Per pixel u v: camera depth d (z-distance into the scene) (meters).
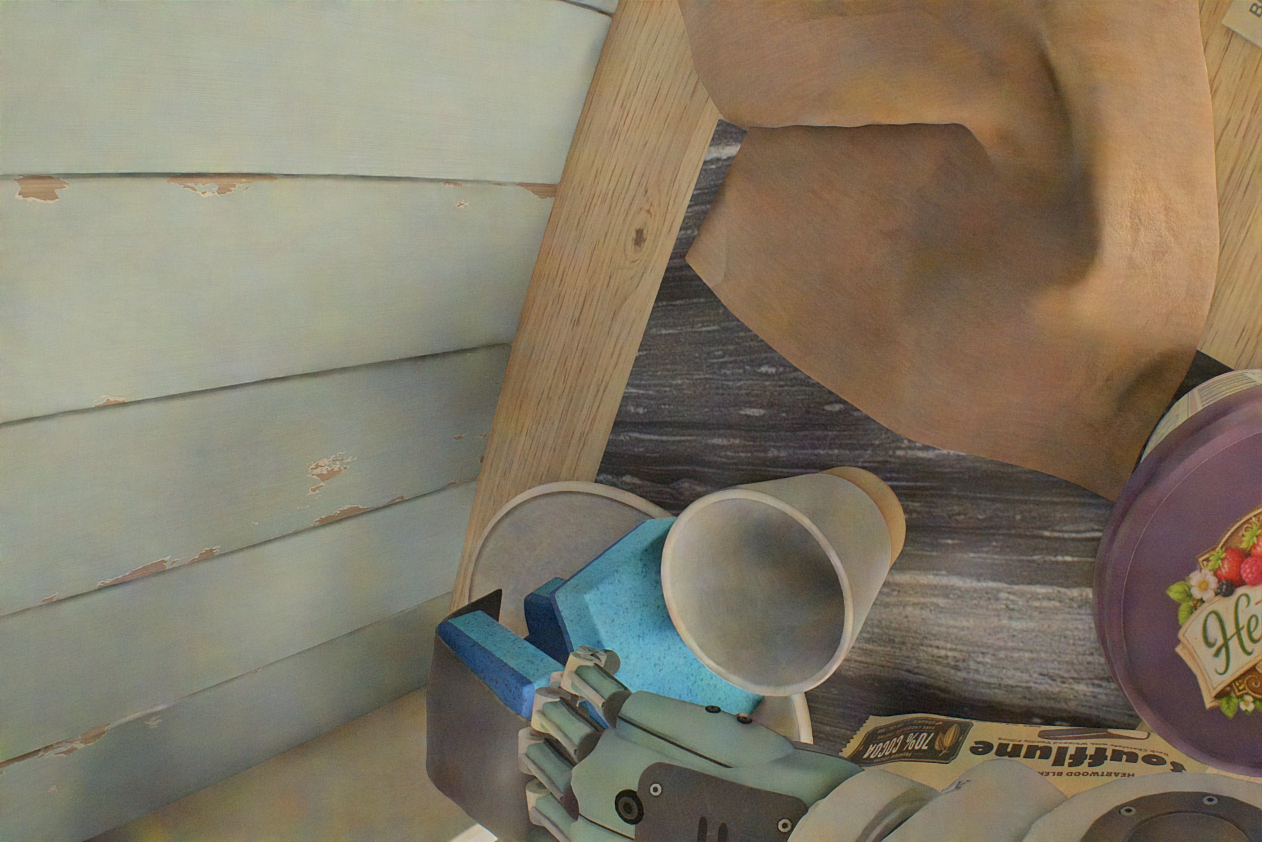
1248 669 0.178
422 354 0.408
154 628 0.322
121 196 0.237
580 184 0.427
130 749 0.330
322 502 0.390
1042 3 0.261
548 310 0.448
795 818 0.147
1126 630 0.194
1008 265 0.289
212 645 0.359
